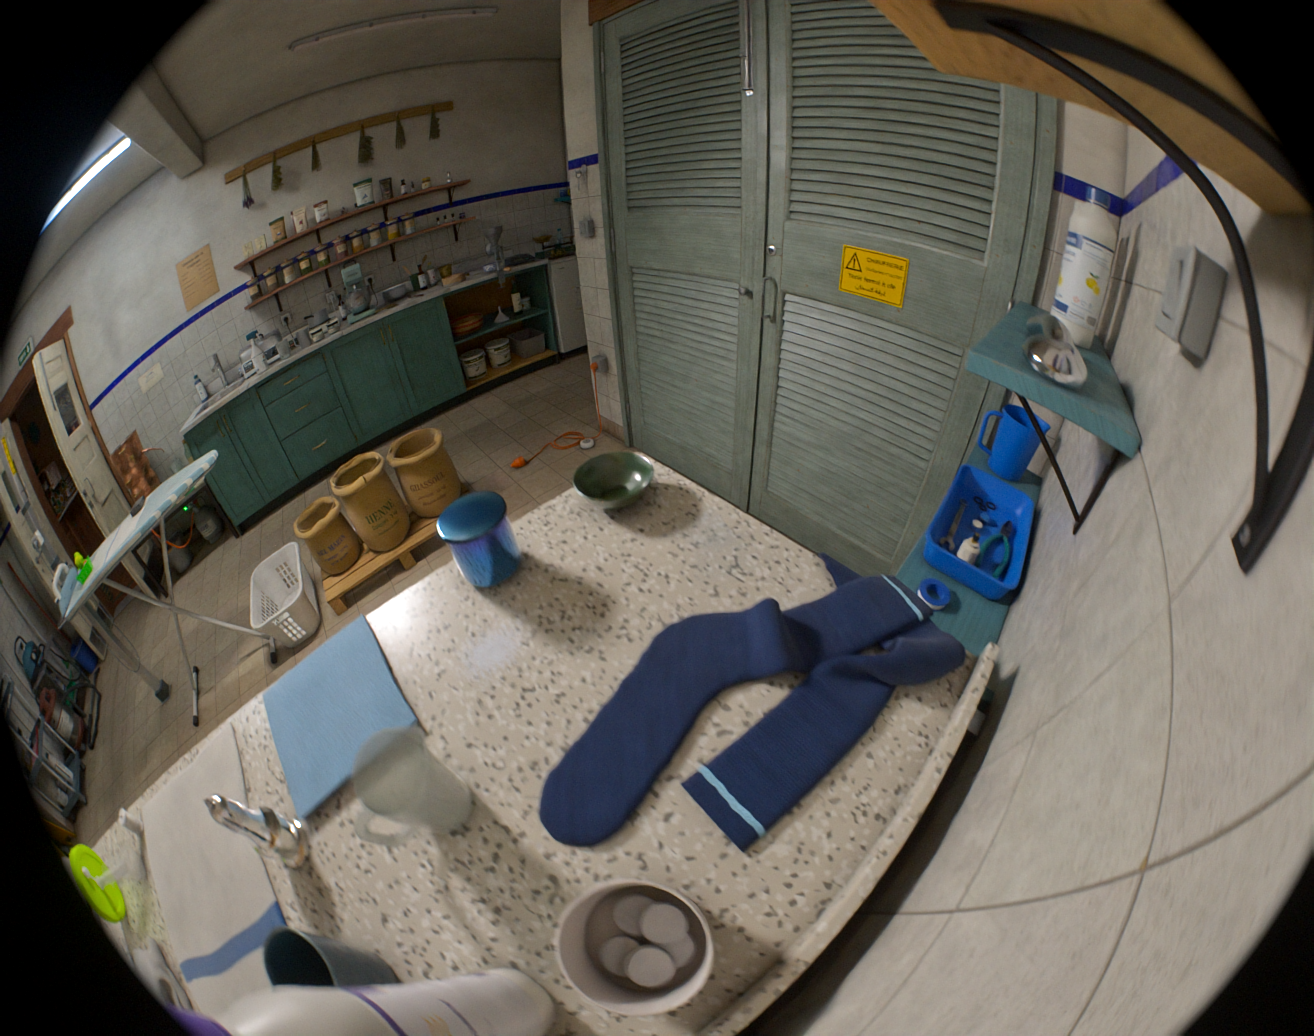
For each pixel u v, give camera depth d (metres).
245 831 0.167
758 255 1.196
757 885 0.255
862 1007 0.131
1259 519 0.058
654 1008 0.148
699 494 0.595
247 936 0.117
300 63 0.635
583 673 0.400
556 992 0.183
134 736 0.710
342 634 0.403
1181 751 0.069
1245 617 0.059
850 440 1.356
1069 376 0.288
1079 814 0.116
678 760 0.336
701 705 0.368
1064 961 0.052
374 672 0.371
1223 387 0.101
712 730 0.356
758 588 0.473
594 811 0.295
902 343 1.050
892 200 0.830
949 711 0.348
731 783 0.313
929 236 0.830
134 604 1.341
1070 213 0.517
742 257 1.252
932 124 0.621
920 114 0.628
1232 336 0.085
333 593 1.462
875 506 1.413
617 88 1.095
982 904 0.135
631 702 0.370
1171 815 0.055
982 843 0.190
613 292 1.766
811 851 0.271
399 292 2.321
